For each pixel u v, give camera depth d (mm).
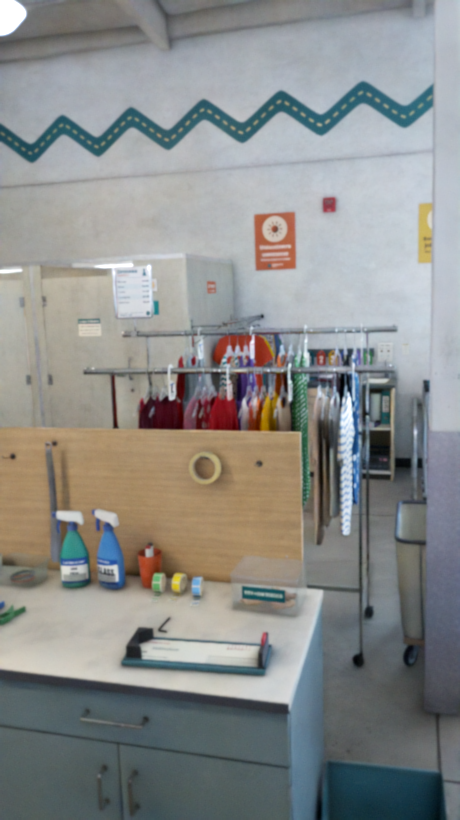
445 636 2853
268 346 6243
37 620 2022
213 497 2209
